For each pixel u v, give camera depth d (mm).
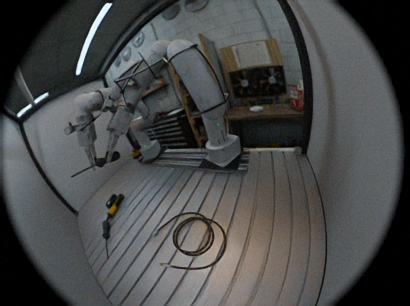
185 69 236
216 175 503
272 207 292
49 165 310
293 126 1368
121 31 1154
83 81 476
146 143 719
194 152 664
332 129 174
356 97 57
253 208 317
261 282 119
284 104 1000
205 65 240
